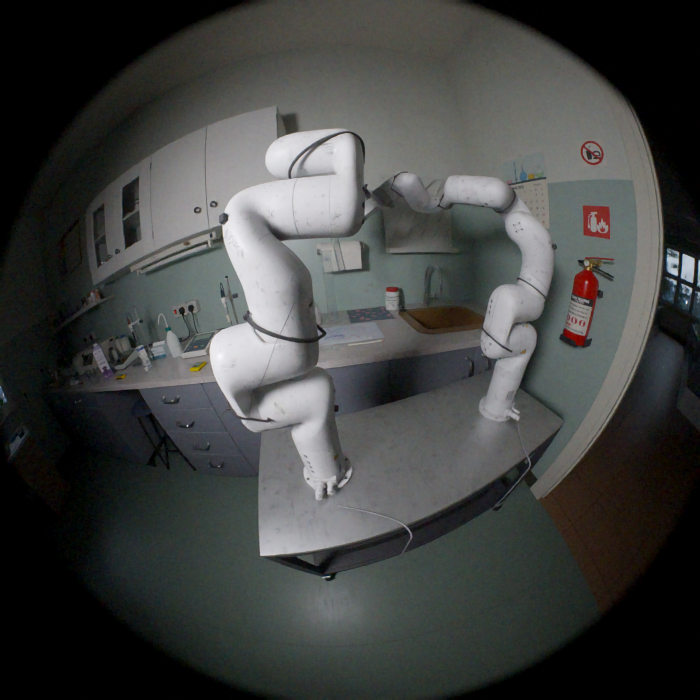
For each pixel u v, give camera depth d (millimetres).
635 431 696
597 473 659
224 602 356
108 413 738
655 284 188
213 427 832
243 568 572
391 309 1215
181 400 745
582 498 585
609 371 432
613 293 386
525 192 651
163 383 675
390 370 810
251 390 276
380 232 1132
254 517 868
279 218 203
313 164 216
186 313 1115
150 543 489
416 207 563
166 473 1021
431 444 529
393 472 465
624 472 513
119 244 622
